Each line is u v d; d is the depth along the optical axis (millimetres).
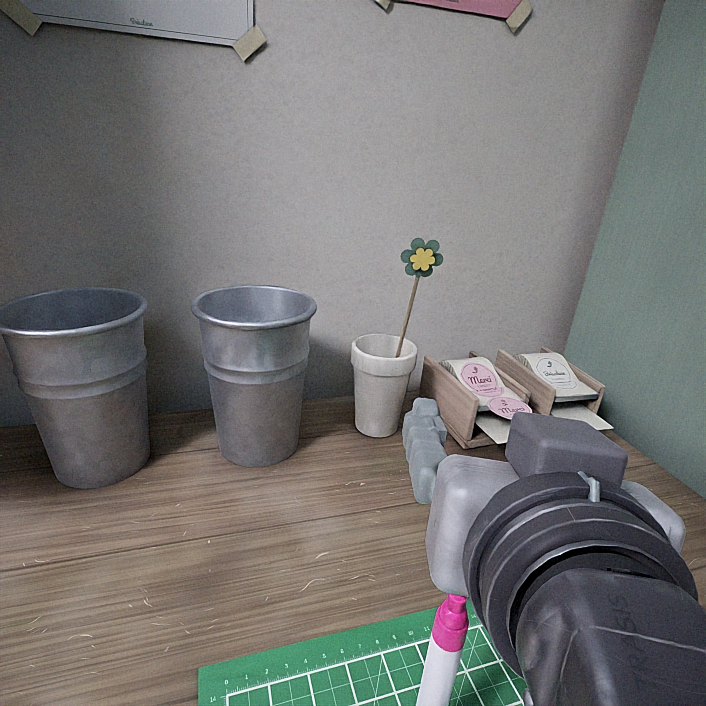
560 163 613
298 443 519
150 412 601
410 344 527
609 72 579
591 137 610
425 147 554
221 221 525
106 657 295
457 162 573
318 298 599
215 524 402
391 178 559
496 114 561
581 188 638
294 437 492
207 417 556
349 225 569
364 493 451
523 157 595
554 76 562
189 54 452
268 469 475
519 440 178
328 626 324
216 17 443
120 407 413
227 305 486
